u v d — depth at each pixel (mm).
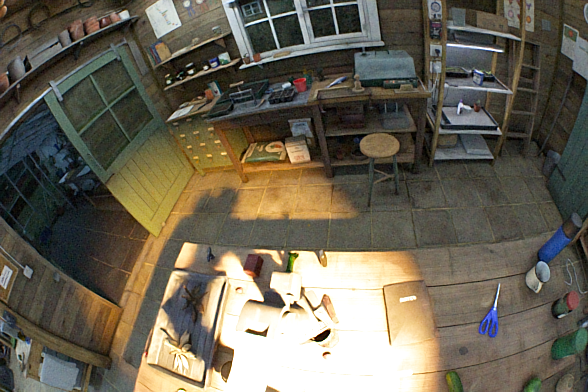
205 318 772
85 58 1256
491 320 507
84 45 1194
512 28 1117
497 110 1817
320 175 2349
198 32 1798
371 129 1856
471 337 501
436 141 1841
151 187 2246
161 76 2203
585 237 822
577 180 948
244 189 2482
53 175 3219
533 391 224
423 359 515
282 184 2390
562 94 1152
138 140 2039
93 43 1288
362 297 717
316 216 2009
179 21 1690
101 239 2546
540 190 1468
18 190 2462
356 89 1578
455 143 1975
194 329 743
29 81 735
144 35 1784
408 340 564
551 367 261
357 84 1541
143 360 656
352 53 1826
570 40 701
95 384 1074
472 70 1515
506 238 1348
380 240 1699
